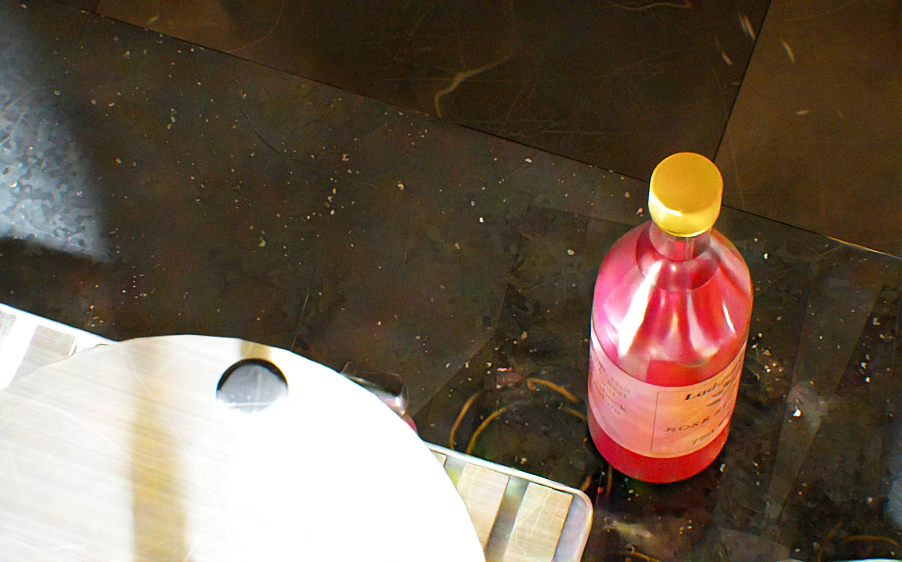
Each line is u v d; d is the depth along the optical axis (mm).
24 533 875
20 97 1493
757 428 1401
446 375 1419
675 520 1383
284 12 2540
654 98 2492
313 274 1444
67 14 1513
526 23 2528
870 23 2517
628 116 2485
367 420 887
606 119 2485
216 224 1458
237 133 1480
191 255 1451
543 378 1416
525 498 1366
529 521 1361
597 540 1379
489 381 1416
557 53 2514
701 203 1139
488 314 1432
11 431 889
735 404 1407
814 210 2441
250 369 868
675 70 2503
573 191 1460
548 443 1402
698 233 1155
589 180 1462
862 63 2500
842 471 1391
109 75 1497
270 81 1492
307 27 2533
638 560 1375
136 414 890
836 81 2493
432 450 1379
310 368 895
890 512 1381
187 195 1465
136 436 887
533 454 1399
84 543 873
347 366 1069
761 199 2447
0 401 893
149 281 1446
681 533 1380
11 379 1401
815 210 2441
